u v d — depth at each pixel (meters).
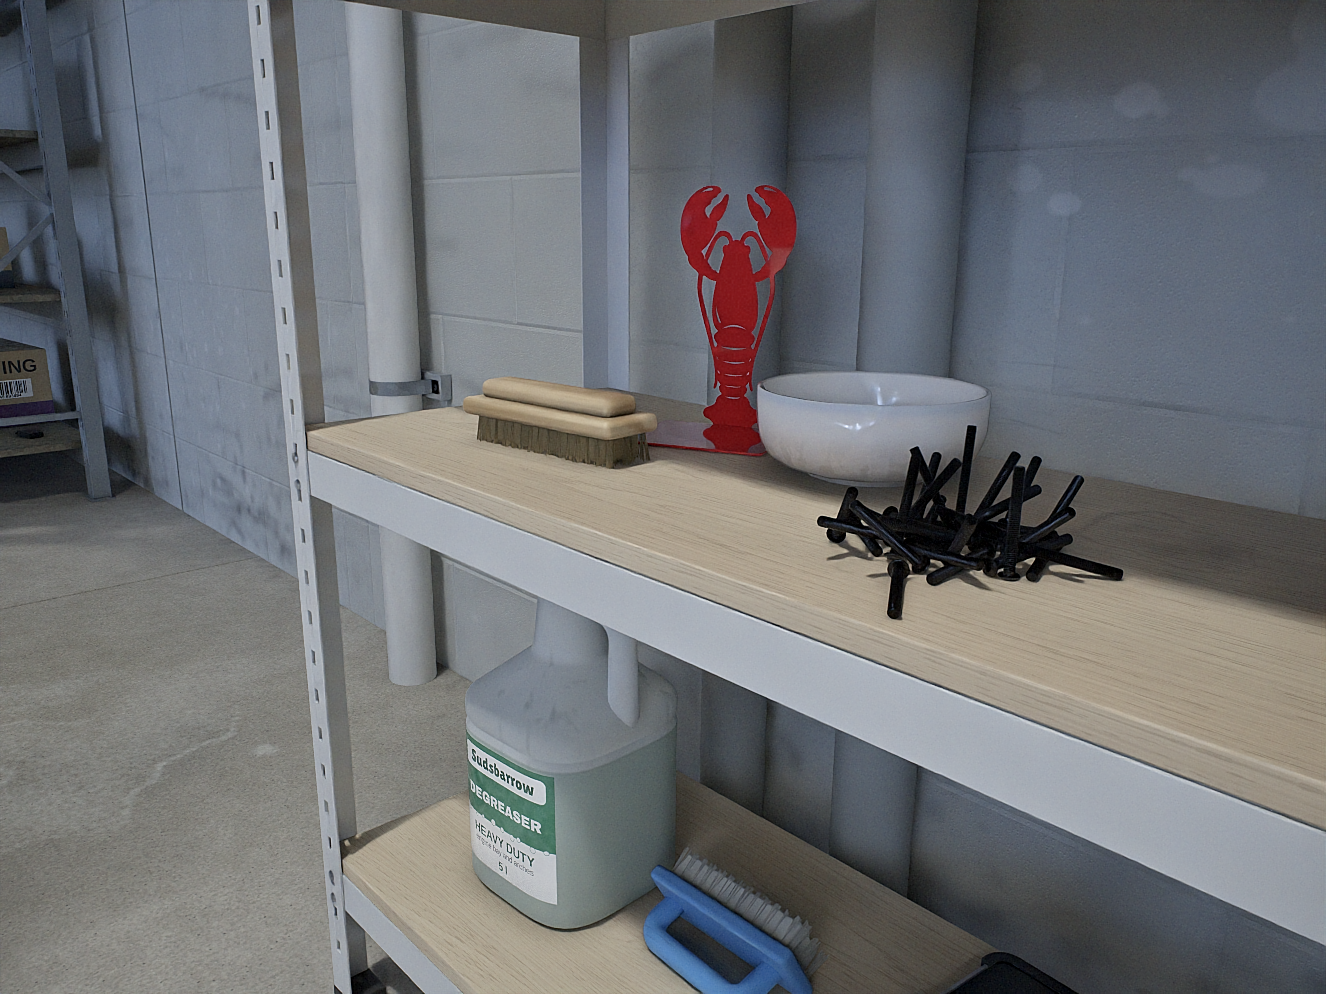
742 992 0.787
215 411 2.469
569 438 0.771
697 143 1.164
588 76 1.032
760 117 0.988
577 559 0.614
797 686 0.497
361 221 1.566
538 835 0.865
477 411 0.824
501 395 0.818
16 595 2.158
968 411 0.669
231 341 2.317
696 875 0.864
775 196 0.837
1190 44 0.775
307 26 1.800
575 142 1.321
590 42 1.025
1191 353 0.812
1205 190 0.784
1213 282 0.791
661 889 0.877
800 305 1.093
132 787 1.430
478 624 1.712
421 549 1.703
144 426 2.918
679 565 0.548
